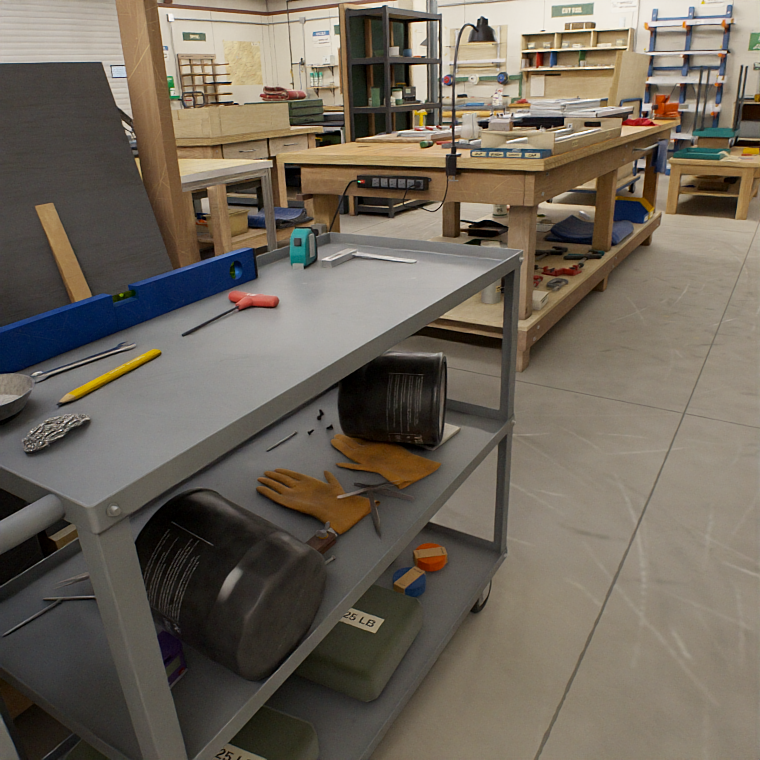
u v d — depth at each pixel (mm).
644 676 1390
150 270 1414
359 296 1124
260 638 756
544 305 2960
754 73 8104
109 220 1342
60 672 847
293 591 792
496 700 1354
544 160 2383
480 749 1251
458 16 9780
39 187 1225
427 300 1089
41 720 1335
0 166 1168
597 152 2967
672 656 1435
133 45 1344
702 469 2123
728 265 4404
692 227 5556
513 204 2552
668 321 3423
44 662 863
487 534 1865
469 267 1274
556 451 2266
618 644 1475
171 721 665
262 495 1216
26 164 1207
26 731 1311
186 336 972
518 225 2650
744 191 5724
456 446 1355
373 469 1272
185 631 779
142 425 715
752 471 2098
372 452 1326
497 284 2977
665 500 1976
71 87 1291
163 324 1028
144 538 810
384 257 1350
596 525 1880
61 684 829
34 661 864
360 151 2940
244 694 810
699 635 1485
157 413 741
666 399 2596
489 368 2942
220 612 752
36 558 1149
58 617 940
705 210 6261
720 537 1803
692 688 1353
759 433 2320
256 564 772
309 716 1183
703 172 5843
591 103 4323
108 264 1333
